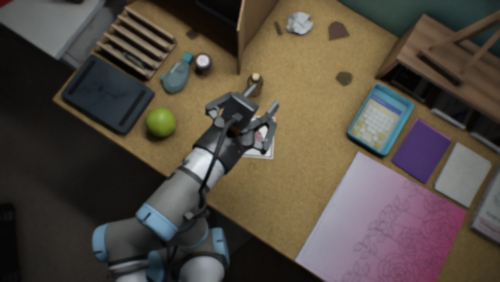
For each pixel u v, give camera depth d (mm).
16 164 1465
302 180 732
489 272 711
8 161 1466
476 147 756
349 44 789
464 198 727
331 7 804
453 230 719
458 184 731
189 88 760
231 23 775
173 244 490
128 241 475
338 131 753
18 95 1517
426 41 661
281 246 708
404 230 716
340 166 740
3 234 1332
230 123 399
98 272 1401
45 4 784
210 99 757
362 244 709
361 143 740
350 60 782
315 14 799
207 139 461
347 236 710
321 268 698
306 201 725
